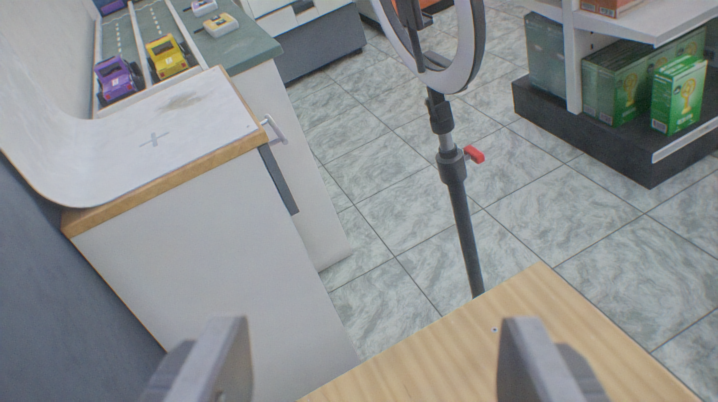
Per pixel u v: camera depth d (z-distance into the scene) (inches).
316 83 110.89
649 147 59.05
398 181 76.76
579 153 70.08
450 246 63.87
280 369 43.55
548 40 67.09
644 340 47.68
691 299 49.36
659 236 56.03
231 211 34.26
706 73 66.46
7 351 19.70
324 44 110.40
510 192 68.14
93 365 26.04
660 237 55.89
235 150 32.08
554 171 68.79
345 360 46.31
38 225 27.91
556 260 57.63
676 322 48.07
